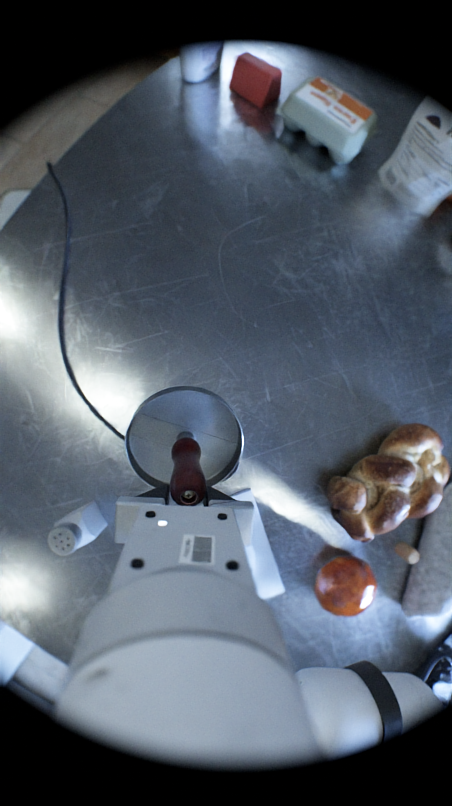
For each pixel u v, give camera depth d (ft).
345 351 1.707
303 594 1.670
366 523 1.534
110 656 0.239
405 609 1.631
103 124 1.629
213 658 0.235
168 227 1.648
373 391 1.715
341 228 1.717
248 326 1.671
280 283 1.687
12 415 1.575
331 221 1.714
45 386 1.591
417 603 1.584
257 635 0.284
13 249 1.585
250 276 1.676
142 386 1.627
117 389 1.617
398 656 1.707
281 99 1.708
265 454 1.667
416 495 1.553
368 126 1.512
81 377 1.605
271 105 1.703
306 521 1.677
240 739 0.171
